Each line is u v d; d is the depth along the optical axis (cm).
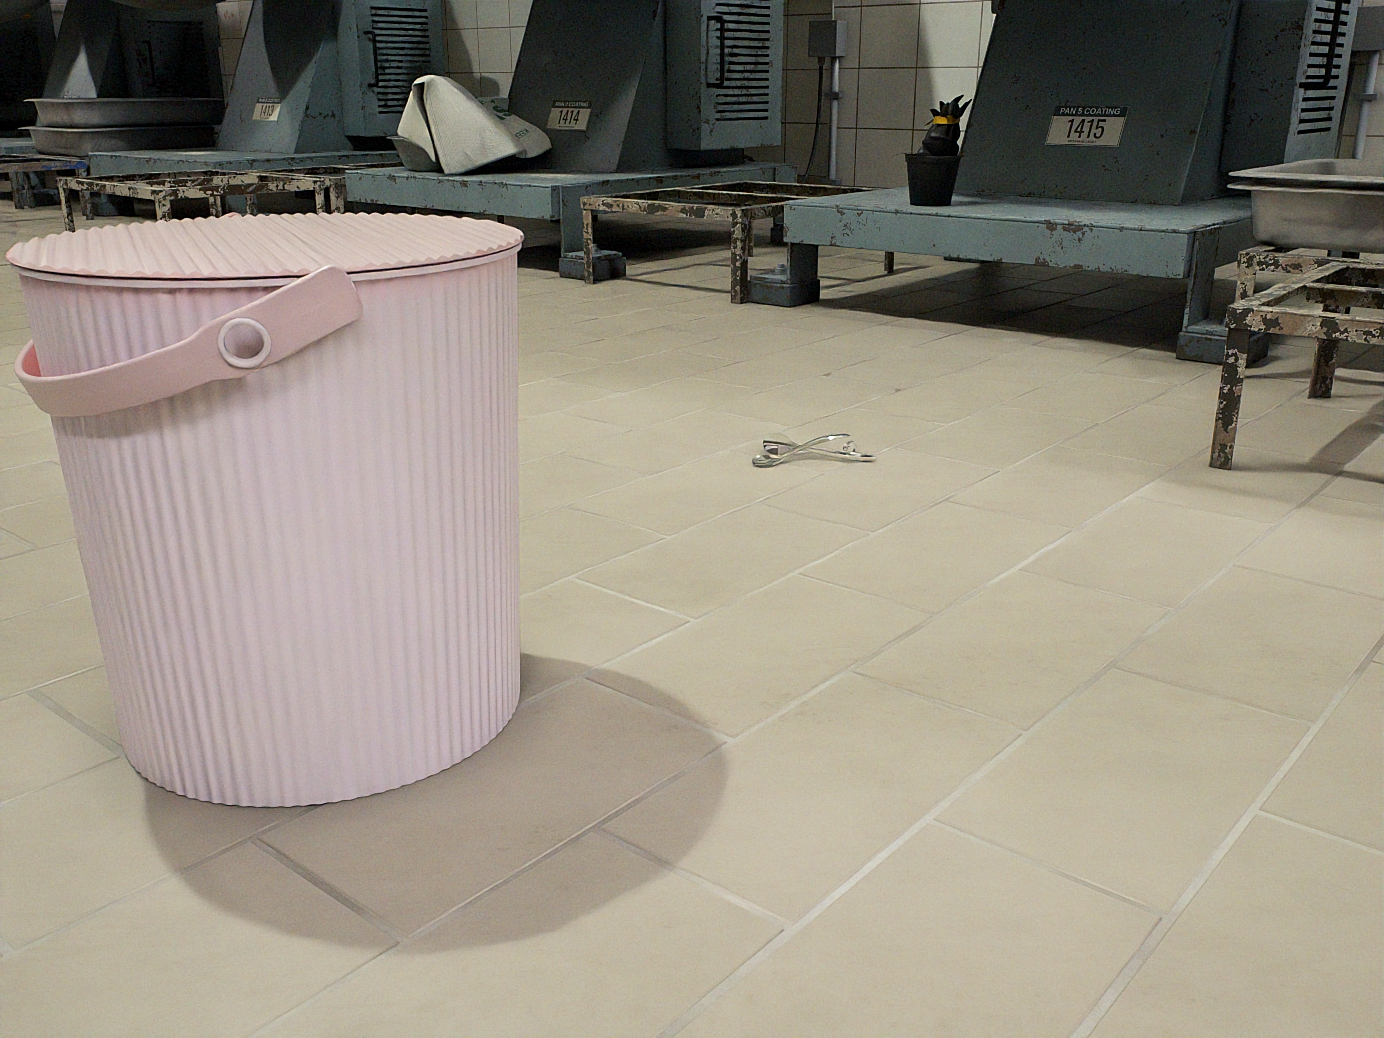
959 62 360.7
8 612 108.4
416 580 77.4
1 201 482.5
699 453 154.0
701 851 74.5
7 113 598.0
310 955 65.7
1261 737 87.2
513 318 82.3
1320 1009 61.7
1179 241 197.7
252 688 75.9
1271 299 146.2
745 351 211.7
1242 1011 61.6
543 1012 61.7
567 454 154.0
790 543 123.9
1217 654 99.7
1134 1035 60.0
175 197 302.2
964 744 86.3
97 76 497.3
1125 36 243.7
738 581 114.5
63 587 113.7
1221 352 199.7
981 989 63.1
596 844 75.2
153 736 79.8
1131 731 88.0
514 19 511.6
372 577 75.6
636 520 130.6
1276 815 78.2
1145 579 114.7
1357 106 326.2
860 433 162.5
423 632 78.9
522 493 139.2
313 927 67.9
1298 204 185.8
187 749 78.6
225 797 79.0
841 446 156.7
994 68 259.7
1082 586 113.6
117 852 74.6
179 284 66.7
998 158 256.1
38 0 468.3
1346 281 174.2
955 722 89.3
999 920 68.3
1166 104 236.8
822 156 434.0
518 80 347.4
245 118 427.9
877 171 386.7
